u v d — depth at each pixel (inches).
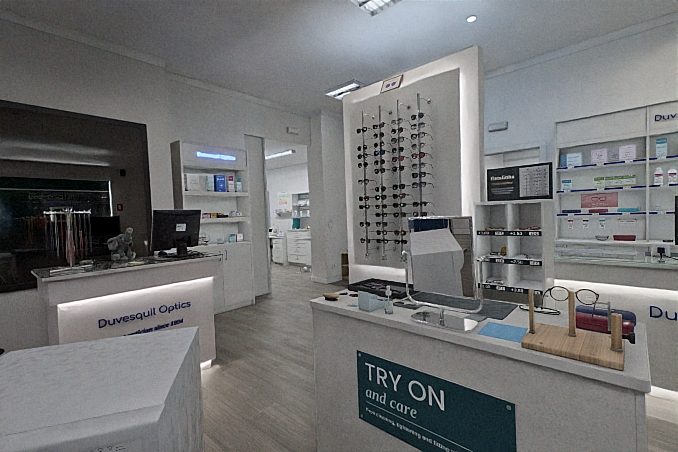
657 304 84.71
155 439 28.64
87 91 134.19
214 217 176.55
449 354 43.70
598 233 153.00
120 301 91.49
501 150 178.99
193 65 160.04
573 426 34.86
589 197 154.41
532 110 168.72
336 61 160.42
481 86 103.18
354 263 139.04
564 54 158.55
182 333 49.62
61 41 128.59
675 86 135.15
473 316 49.16
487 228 95.66
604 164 142.82
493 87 180.70
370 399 53.16
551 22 135.02
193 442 44.91
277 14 121.89
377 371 51.88
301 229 315.10
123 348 44.89
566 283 97.25
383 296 62.19
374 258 127.26
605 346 36.14
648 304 85.81
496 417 39.91
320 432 62.09
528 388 37.50
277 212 357.07
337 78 180.43
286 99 210.14
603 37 147.97
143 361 40.48
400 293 60.13
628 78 144.23
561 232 162.50
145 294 96.08
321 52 151.07
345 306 57.05
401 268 119.14
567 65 158.25
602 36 147.69
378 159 123.60
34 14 119.37
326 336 59.68
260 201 211.02
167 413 32.40
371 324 52.42
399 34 138.42
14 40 119.27
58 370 39.23
